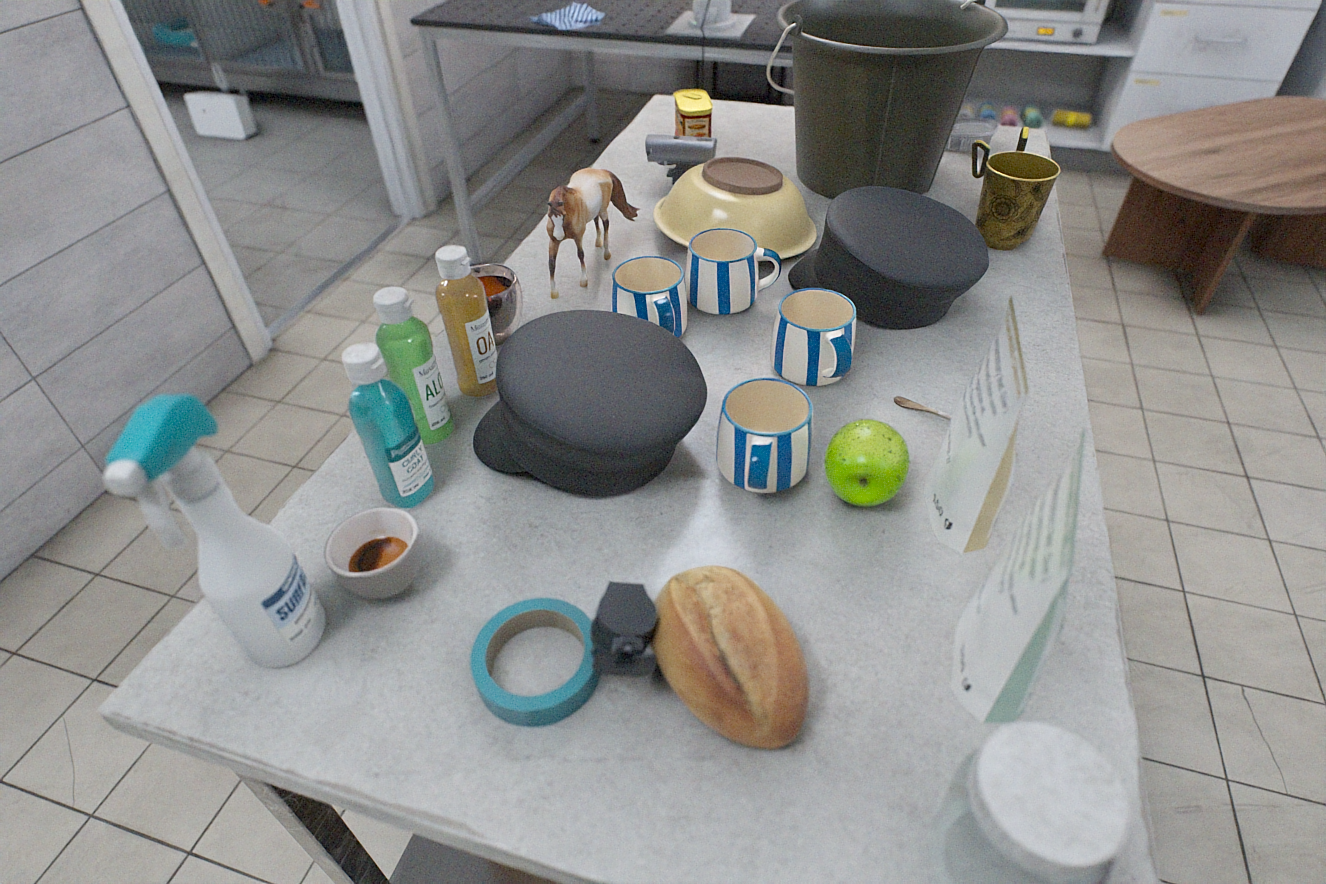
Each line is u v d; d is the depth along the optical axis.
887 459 0.670
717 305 0.946
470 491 0.743
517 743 0.556
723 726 0.527
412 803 0.526
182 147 1.893
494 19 2.074
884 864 0.493
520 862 0.508
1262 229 2.617
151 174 1.826
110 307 1.791
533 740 0.557
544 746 0.554
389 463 0.683
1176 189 2.114
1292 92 2.975
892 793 0.526
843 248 0.884
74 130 1.639
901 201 0.957
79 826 1.289
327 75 3.570
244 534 0.535
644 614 0.555
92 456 1.817
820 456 0.771
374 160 3.322
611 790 0.530
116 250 1.779
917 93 1.042
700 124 1.275
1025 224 1.026
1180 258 2.526
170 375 1.981
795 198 1.057
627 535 0.699
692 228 1.036
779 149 1.342
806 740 0.554
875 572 0.664
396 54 2.577
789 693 0.525
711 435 0.797
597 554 0.683
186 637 0.626
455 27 2.074
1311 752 1.350
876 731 0.558
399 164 2.780
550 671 0.598
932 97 1.052
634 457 0.678
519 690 0.587
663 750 0.550
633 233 1.123
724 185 1.029
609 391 0.703
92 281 1.738
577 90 3.941
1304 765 1.333
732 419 0.766
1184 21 2.687
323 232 2.840
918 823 0.511
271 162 3.323
